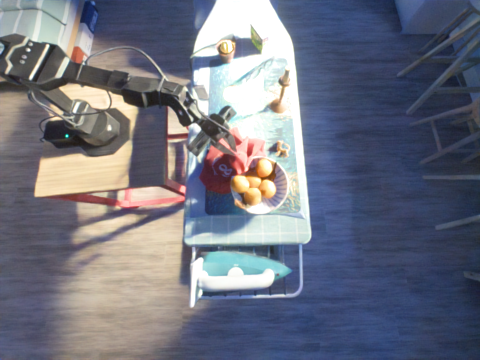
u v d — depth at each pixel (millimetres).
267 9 859
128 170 814
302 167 680
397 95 1716
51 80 444
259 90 755
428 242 1412
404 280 1350
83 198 979
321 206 1478
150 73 1780
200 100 746
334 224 1445
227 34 825
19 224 1451
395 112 1675
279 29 831
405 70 1673
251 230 627
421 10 1672
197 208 644
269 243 619
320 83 1749
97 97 902
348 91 1728
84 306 1316
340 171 1546
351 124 1647
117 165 820
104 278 1359
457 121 1559
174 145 1604
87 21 1817
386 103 1697
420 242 1412
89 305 1318
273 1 1375
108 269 1373
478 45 1167
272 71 776
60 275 1364
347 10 1962
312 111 1679
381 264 1376
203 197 653
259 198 590
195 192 658
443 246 1405
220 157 654
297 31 1897
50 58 452
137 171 813
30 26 1322
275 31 829
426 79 1756
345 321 1290
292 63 789
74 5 1637
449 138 1613
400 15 1919
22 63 440
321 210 1470
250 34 796
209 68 781
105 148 830
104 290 1340
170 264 1380
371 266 1373
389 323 1287
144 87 445
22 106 1699
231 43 747
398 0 1870
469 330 1276
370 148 1593
